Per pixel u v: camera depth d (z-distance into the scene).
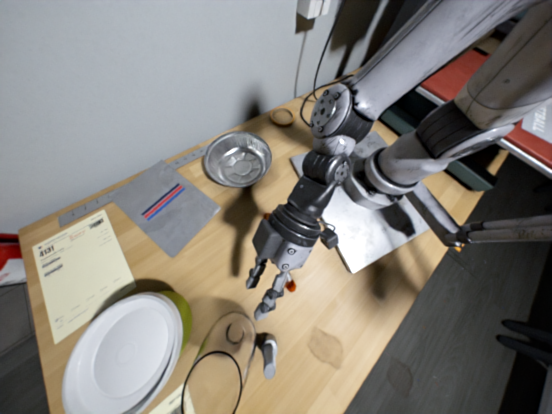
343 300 0.303
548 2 0.095
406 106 0.525
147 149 0.366
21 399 0.710
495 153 0.515
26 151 0.245
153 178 0.370
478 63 0.431
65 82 0.218
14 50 0.178
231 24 0.287
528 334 0.904
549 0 0.094
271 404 0.238
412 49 0.087
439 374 0.876
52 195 0.313
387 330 0.289
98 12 0.193
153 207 0.343
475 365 0.907
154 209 0.342
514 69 0.119
